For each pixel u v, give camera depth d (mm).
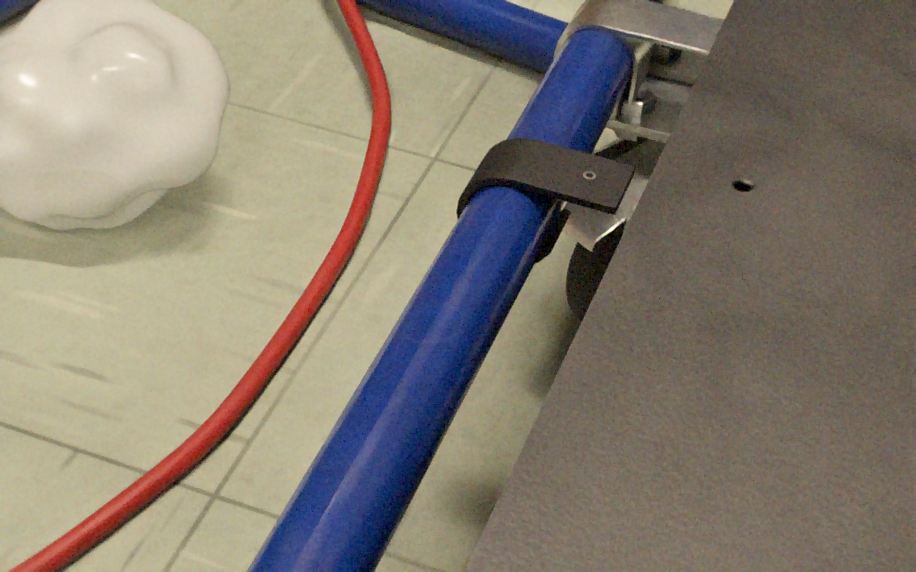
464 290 449
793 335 420
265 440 589
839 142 491
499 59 803
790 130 494
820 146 488
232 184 708
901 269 444
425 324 437
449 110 765
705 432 390
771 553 361
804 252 447
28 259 660
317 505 384
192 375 613
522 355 635
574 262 608
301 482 397
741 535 365
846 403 401
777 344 416
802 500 374
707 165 477
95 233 676
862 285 438
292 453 585
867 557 362
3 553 541
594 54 550
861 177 477
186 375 613
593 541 360
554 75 542
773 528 367
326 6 832
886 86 518
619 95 556
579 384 400
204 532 554
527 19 782
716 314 424
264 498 568
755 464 382
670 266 438
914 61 531
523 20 783
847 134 494
